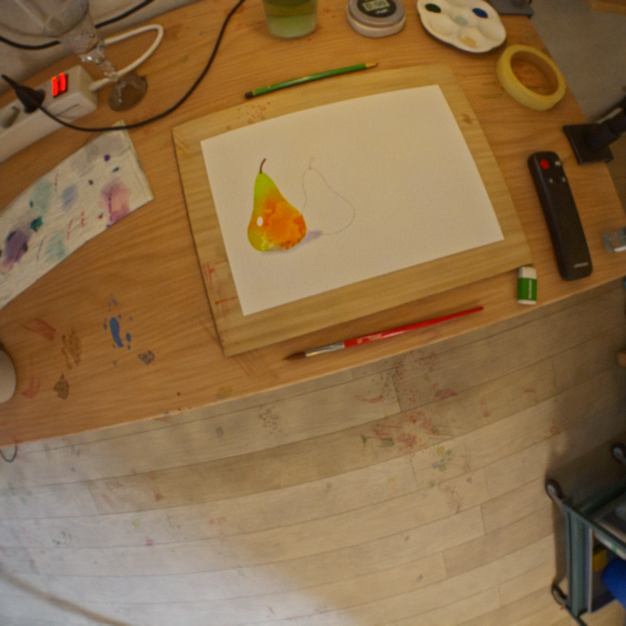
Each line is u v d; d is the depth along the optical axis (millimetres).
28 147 347
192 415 1120
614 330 1136
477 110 348
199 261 339
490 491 1108
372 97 339
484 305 338
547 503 1103
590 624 1064
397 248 331
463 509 1105
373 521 1103
